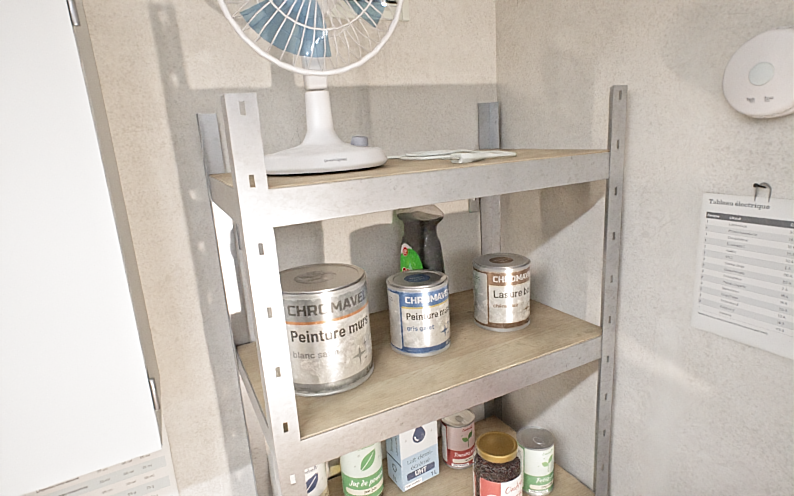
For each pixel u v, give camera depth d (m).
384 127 0.953
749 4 0.607
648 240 0.784
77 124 0.534
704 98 0.670
